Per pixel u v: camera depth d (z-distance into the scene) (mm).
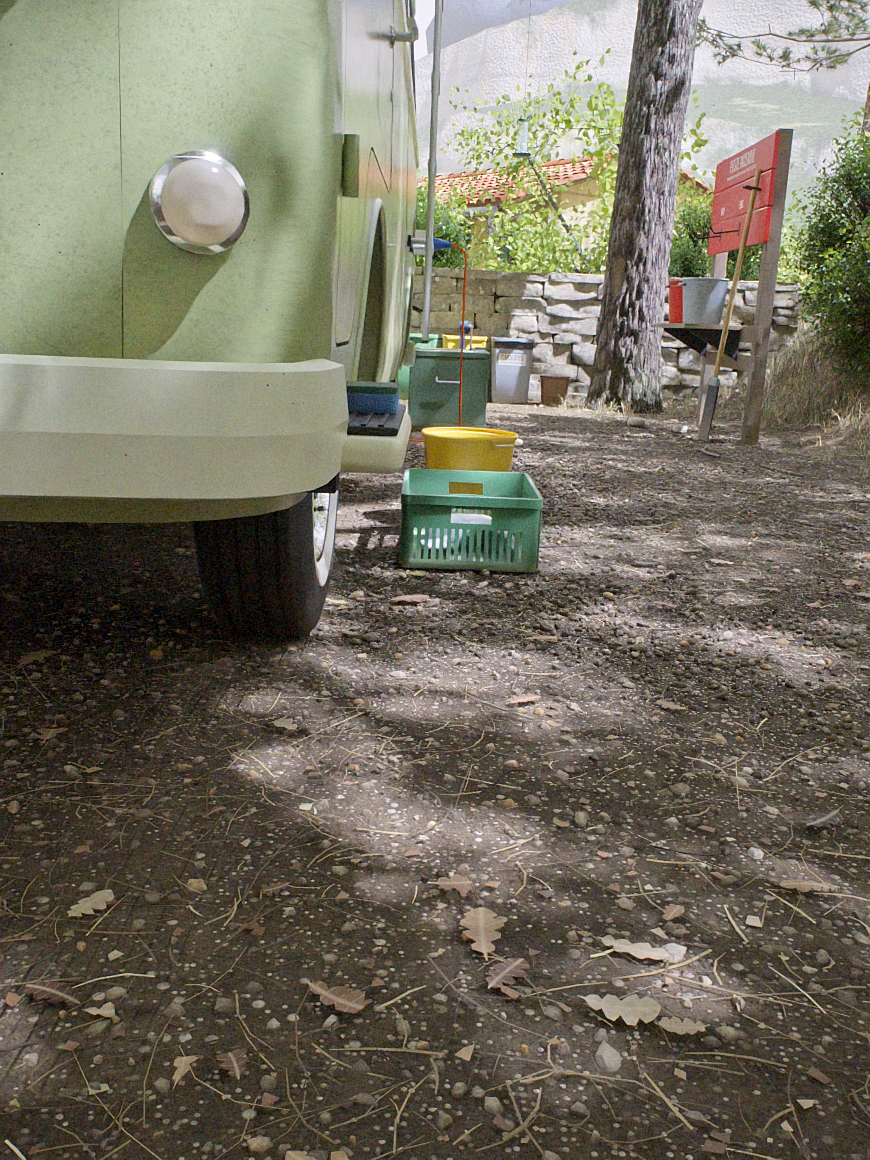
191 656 1806
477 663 1841
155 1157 742
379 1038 871
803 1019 920
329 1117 778
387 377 3073
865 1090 837
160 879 1093
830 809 1301
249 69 960
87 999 903
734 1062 862
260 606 1746
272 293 1032
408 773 1375
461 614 2145
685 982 963
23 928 1000
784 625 2167
